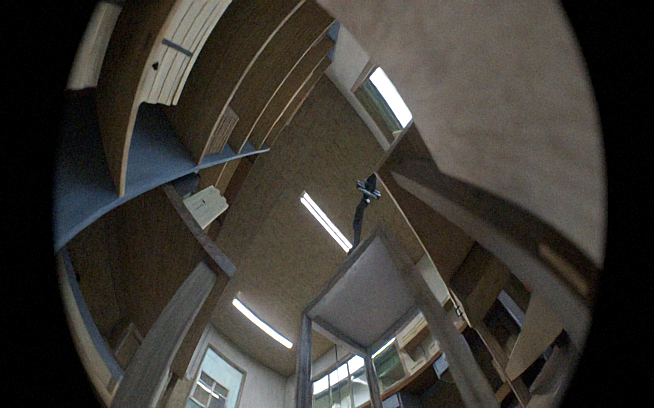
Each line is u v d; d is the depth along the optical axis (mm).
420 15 95
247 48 432
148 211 375
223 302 2703
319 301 615
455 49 90
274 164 2173
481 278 571
